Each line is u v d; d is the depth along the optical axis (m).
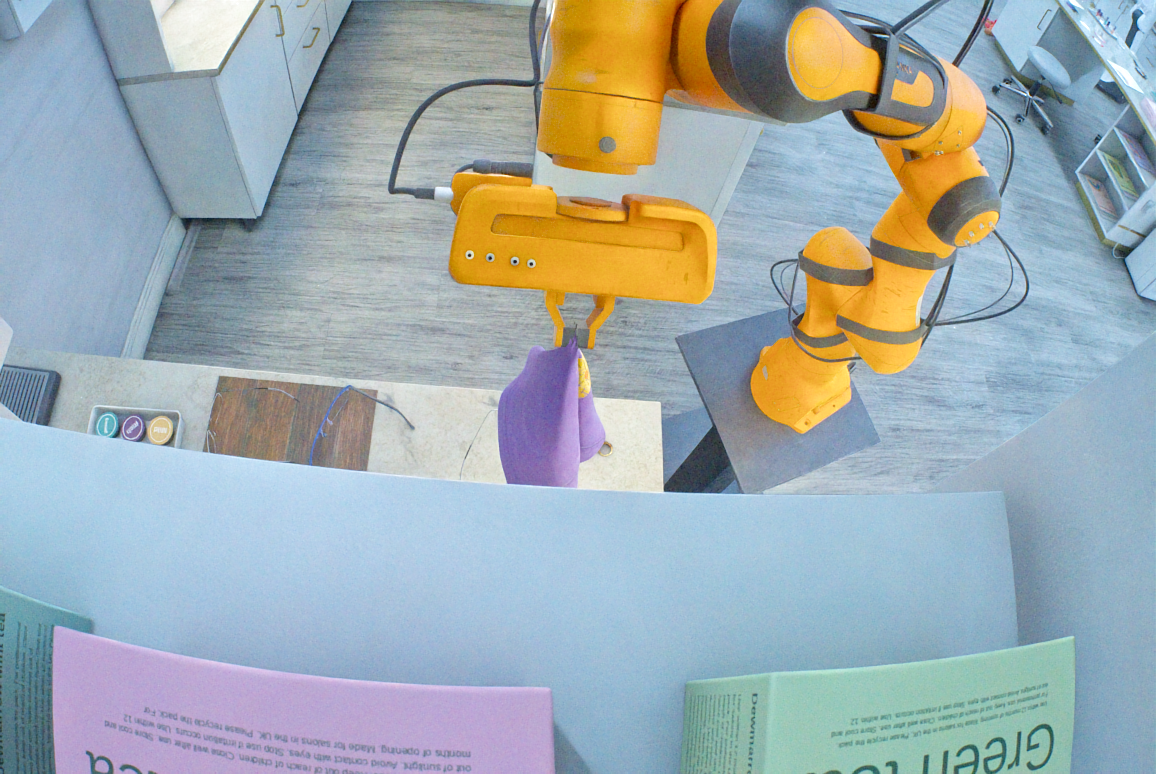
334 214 2.259
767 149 2.668
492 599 0.219
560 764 0.194
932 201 0.656
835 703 0.143
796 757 0.136
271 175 2.163
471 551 0.225
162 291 2.026
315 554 0.217
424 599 0.216
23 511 0.201
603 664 0.212
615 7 0.402
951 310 2.412
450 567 0.222
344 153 2.395
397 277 2.169
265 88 1.950
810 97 0.390
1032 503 0.257
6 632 0.133
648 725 0.204
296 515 0.223
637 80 0.428
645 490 0.997
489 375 2.048
